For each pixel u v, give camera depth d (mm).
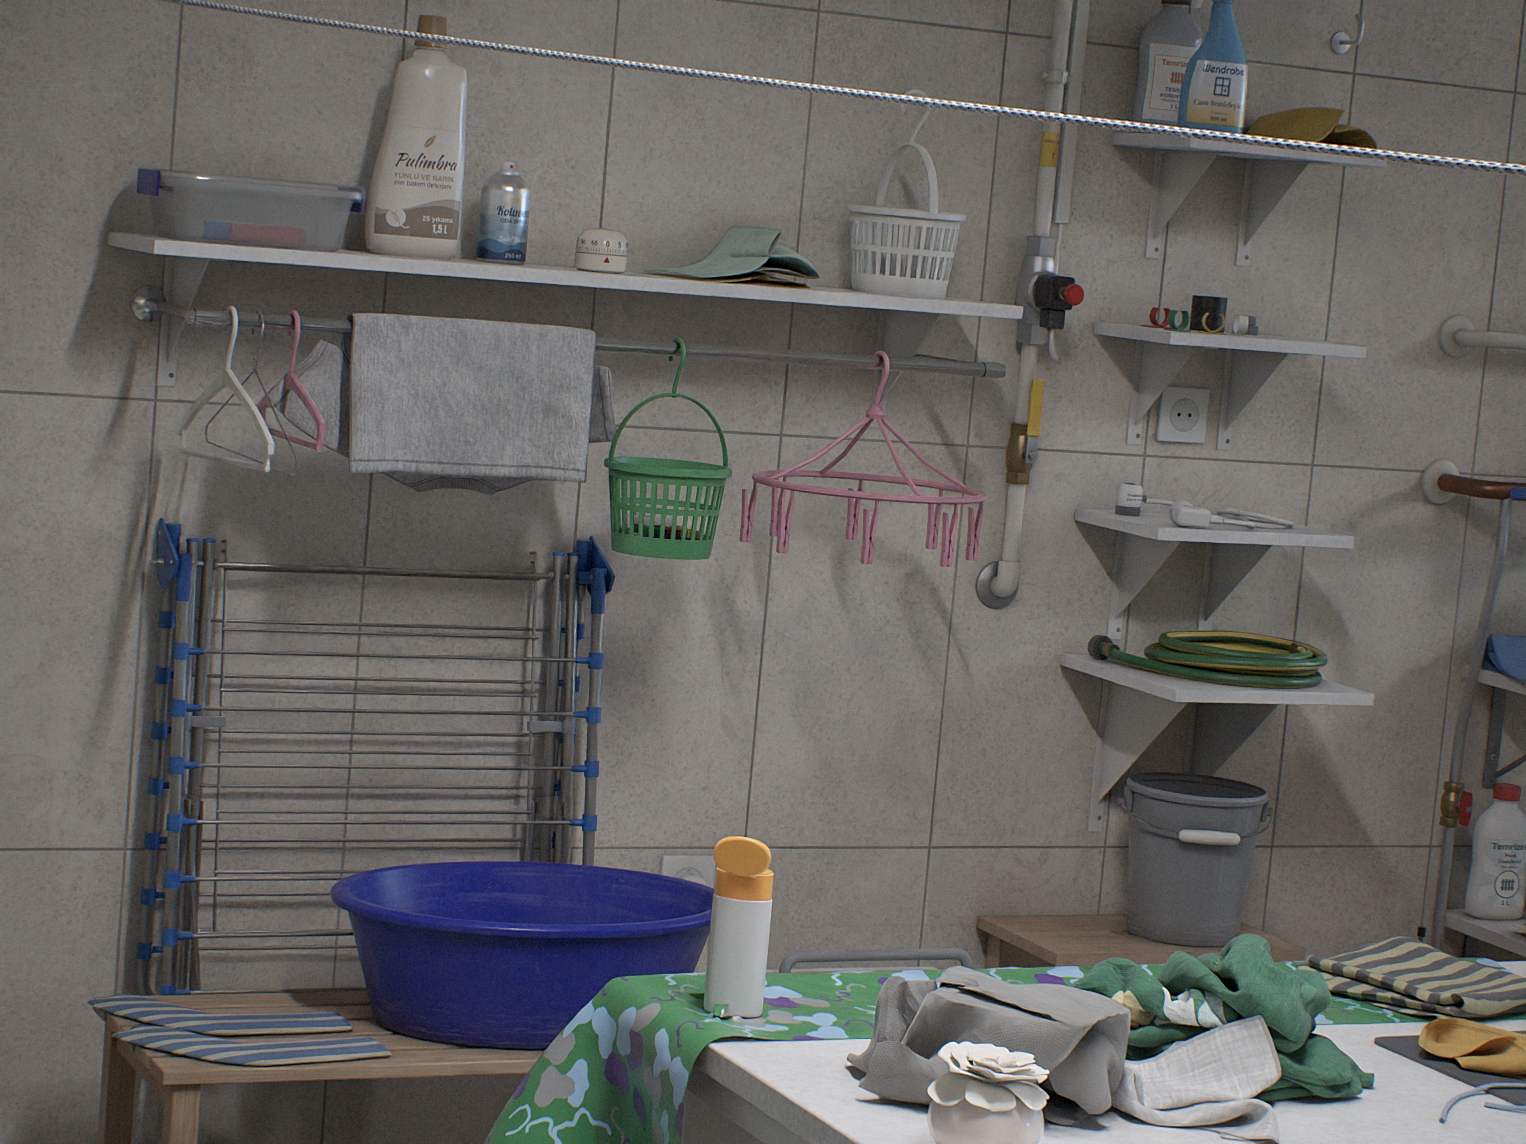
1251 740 5159
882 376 4793
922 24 4753
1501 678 5212
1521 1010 3274
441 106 4328
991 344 4871
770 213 4693
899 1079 2725
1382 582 5222
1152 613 5051
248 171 4370
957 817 4957
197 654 4330
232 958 4512
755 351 4407
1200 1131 2739
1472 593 5298
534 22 4508
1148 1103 2779
